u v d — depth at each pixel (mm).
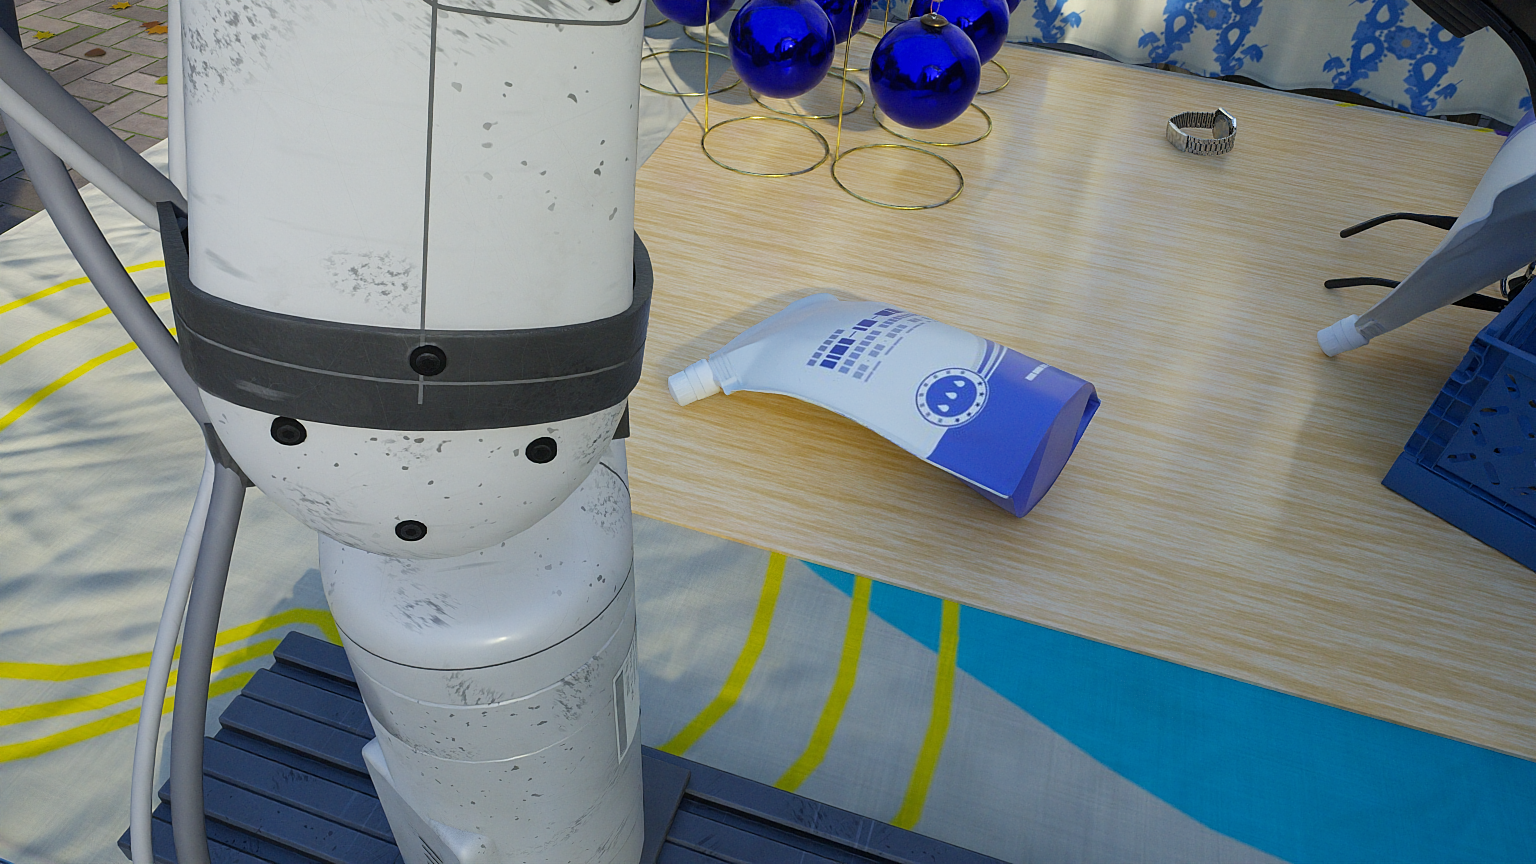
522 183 174
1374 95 1216
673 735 528
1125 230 941
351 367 185
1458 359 819
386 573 280
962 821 501
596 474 304
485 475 212
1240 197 1004
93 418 678
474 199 172
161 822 436
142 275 803
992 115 1112
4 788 484
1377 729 555
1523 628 611
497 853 348
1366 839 506
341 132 161
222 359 187
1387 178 1057
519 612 278
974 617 597
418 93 159
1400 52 1177
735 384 686
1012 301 842
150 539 604
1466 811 521
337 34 152
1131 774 526
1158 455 709
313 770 466
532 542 289
